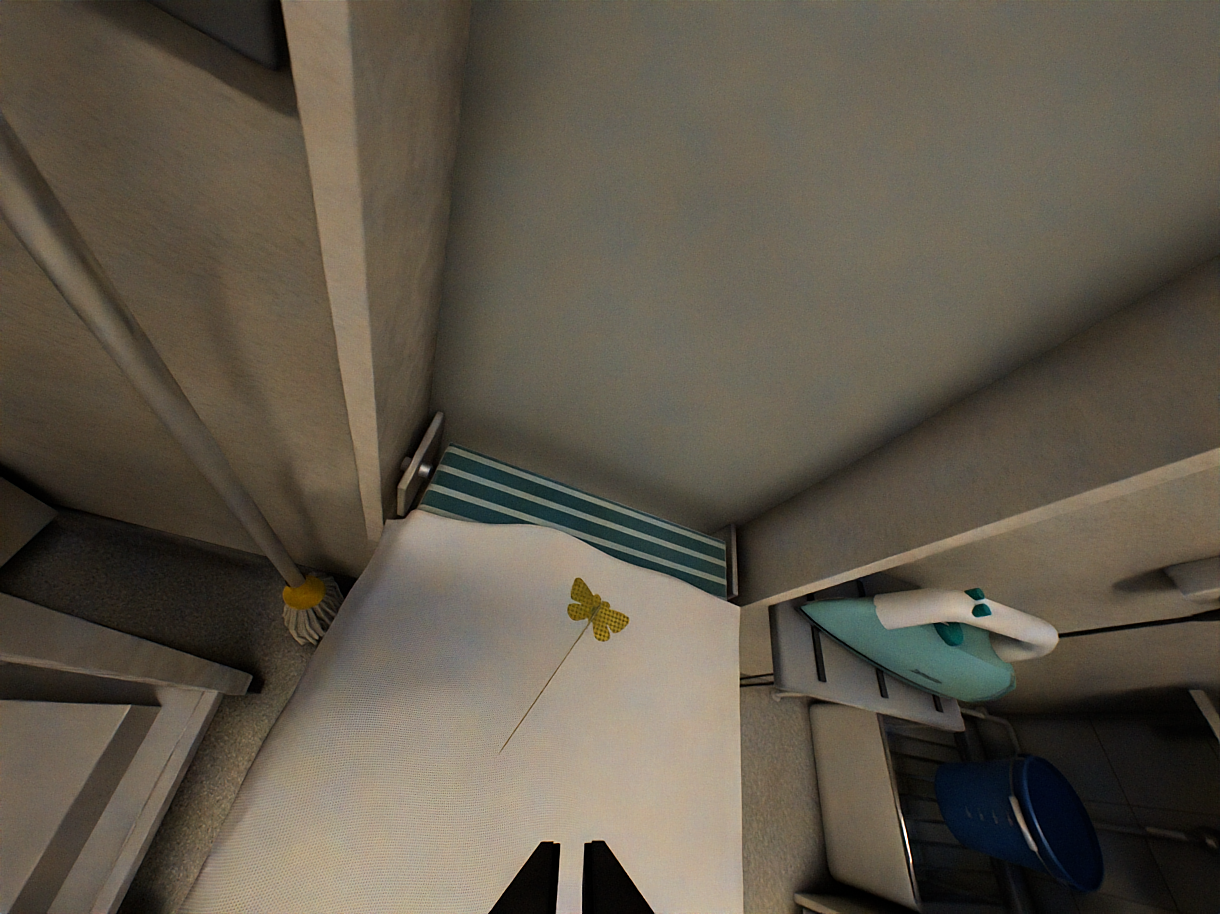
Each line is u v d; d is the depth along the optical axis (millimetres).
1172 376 218
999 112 185
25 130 251
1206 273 220
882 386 317
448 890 243
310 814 231
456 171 232
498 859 259
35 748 528
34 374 459
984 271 240
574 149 216
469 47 189
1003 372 293
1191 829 969
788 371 316
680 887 296
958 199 213
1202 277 221
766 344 299
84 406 501
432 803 258
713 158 212
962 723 514
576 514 408
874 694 471
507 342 327
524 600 344
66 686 626
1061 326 261
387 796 250
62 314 376
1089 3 157
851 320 275
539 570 362
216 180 261
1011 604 635
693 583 431
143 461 605
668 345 310
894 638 446
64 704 555
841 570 364
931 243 232
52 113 241
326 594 840
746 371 321
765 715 1387
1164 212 207
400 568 311
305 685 275
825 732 1386
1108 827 1066
